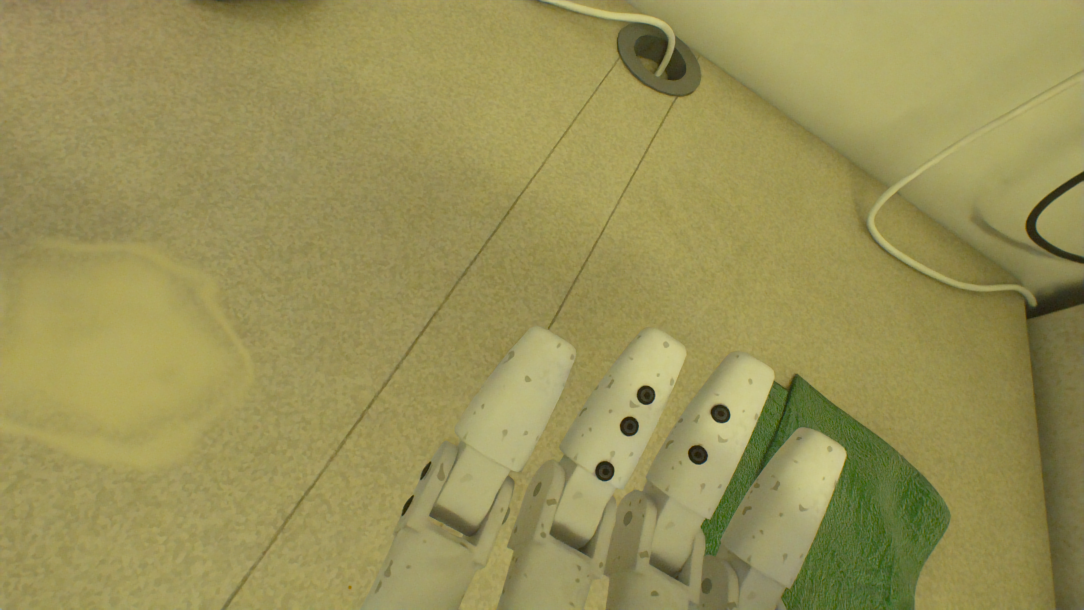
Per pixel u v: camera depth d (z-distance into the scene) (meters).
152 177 0.235
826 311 0.354
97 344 0.200
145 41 0.263
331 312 0.237
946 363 0.375
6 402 0.184
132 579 0.175
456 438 0.233
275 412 0.212
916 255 0.421
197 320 0.216
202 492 0.192
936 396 0.356
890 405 0.337
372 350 0.236
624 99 0.376
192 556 0.183
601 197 0.327
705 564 0.094
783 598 0.245
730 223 0.359
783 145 0.422
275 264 0.238
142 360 0.203
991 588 0.302
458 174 0.295
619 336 0.286
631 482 0.252
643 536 0.085
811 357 0.331
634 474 0.255
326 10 0.313
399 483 0.217
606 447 0.083
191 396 0.204
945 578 0.293
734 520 0.094
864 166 0.451
